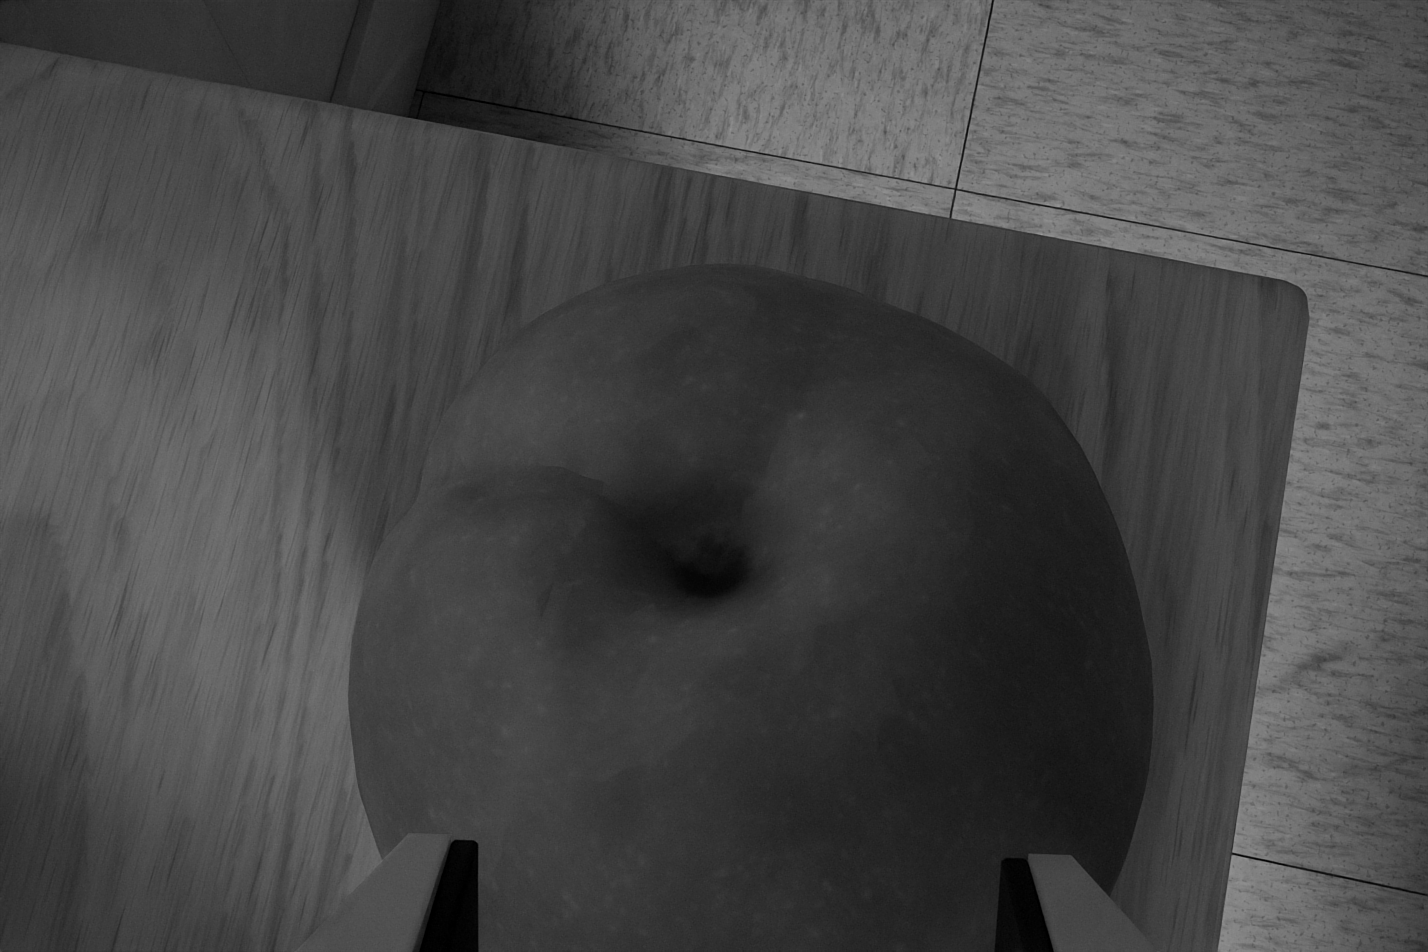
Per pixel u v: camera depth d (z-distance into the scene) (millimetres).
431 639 173
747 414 179
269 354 256
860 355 183
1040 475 180
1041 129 1076
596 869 164
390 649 177
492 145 263
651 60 1097
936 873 165
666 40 1100
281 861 238
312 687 244
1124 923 141
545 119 1089
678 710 162
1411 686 987
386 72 1030
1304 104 1074
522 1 1110
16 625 247
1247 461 247
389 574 182
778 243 257
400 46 1045
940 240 256
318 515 250
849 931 164
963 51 1091
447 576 174
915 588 166
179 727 243
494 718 167
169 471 252
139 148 264
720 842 160
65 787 242
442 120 1092
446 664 171
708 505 181
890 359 183
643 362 180
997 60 1088
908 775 162
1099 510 187
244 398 254
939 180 1070
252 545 249
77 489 252
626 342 181
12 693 245
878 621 164
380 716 179
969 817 165
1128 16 1092
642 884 162
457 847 151
